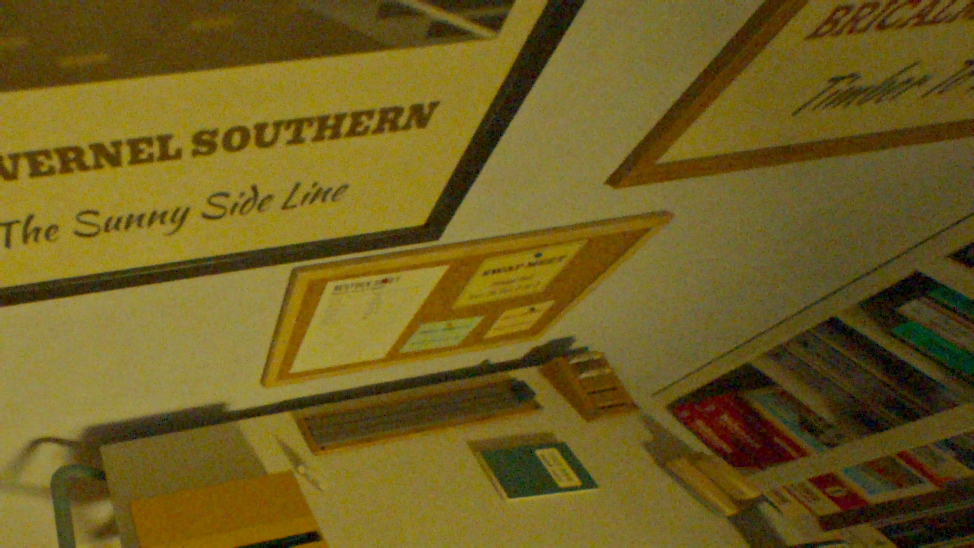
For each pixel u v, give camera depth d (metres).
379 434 0.767
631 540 0.671
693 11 0.377
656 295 0.780
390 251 0.554
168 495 0.625
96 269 0.479
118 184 0.401
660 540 0.670
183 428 0.859
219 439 0.786
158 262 0.488
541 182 0.506
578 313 0.780
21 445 0.790
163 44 0.318
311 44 0.336
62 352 0.595
